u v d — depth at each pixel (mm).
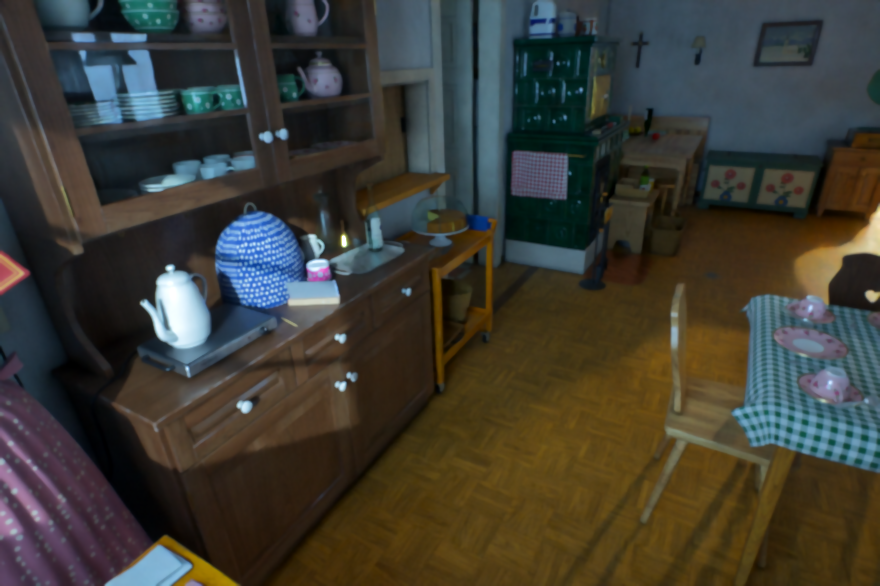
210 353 1341
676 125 5712
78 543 1019
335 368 1736
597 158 3695
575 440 2268
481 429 2354
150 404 1215
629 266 4066
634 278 3849
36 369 1355
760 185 5109
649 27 5533
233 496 1433
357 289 1785
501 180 3878
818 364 1465
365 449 2021
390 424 2157
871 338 1584
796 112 5180
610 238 4387
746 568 1579
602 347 2972
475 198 4259
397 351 2084
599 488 2015
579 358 2873
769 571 1674
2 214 1228
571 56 3483
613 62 4009
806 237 4549
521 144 3800
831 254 4165
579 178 3677
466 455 2204
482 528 1862
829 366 1454
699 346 2948
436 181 2818
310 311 1640
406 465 2162
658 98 5756
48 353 1373
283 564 1754
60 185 1058
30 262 1268
